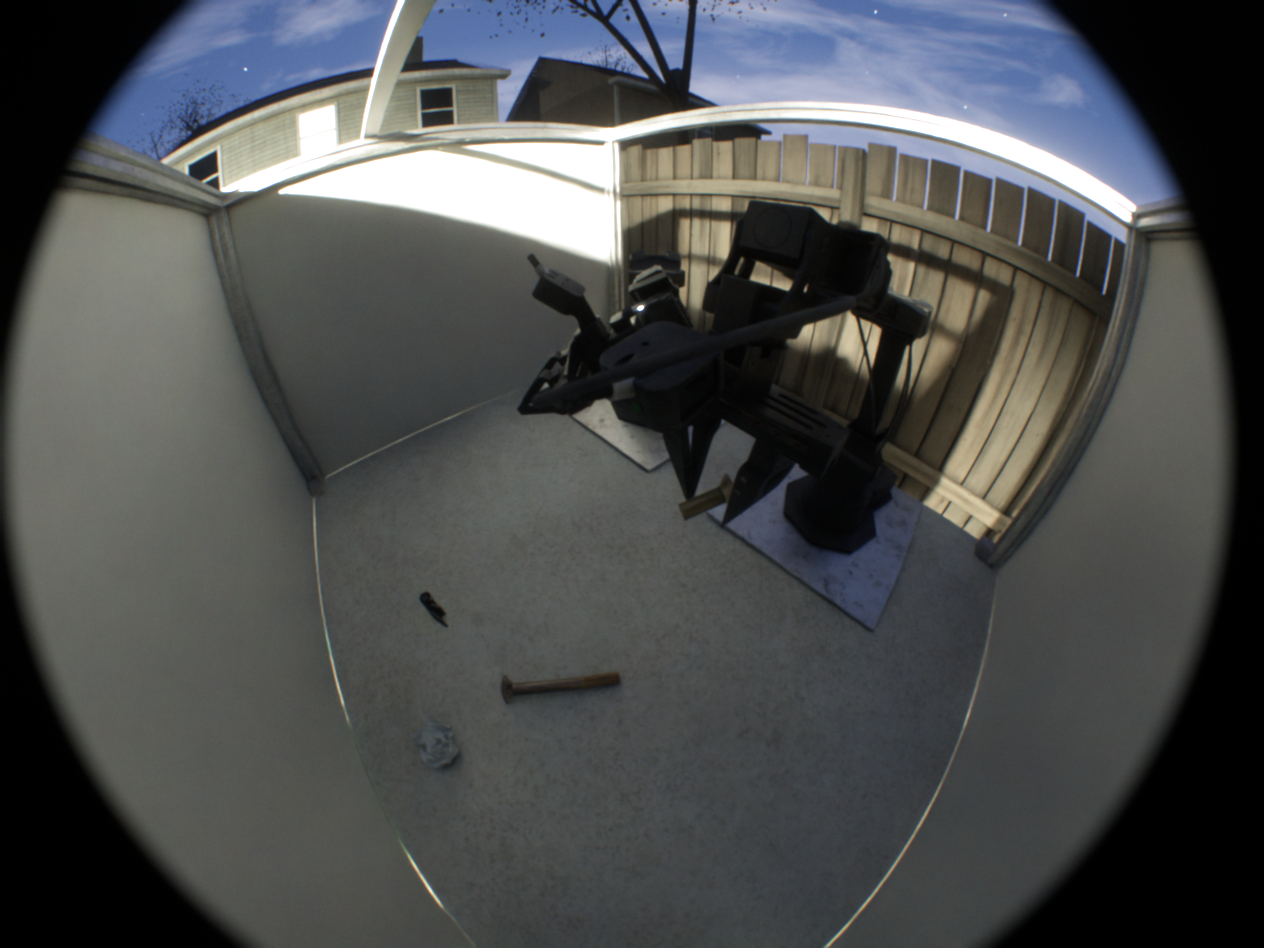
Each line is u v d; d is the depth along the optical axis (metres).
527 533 0.642
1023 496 0.925
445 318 0.837
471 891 0.171
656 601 0.527
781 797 0.271
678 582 0.553
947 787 0.185
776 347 0.194
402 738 0.330
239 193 0.305
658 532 0.638
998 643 0.309
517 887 0.188
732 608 0.507
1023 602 0.296
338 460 0.787
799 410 0.206
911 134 0.313
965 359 1.040
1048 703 0.118
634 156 1.951
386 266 0.665
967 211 0.742
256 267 0.438
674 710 0.389
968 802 0.127
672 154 1.738
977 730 0.219
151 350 0.156
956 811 0.133
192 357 0.261
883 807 0.215
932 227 0.889
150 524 0.126
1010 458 0.960
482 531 0.645
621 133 0.764
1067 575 0.203
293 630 0.339
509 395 1.069
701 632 0.480
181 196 0.144
